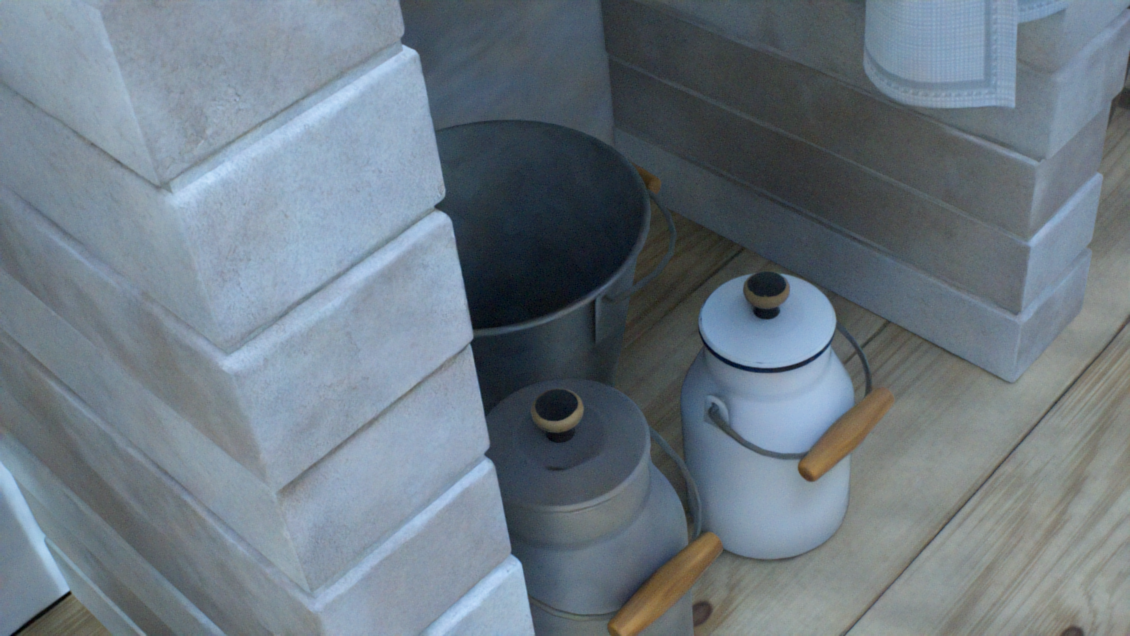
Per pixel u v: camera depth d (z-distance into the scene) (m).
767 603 1.023
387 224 0.546
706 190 1.288
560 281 1.155
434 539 0.657
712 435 0.985
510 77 1.212
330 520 0.602
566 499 0.832
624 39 1.251
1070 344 1.171
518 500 0.837
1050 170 1.023
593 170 1.080
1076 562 1.019
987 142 1.029
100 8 0.423
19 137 0.550
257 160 0.487
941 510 1.065
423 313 0.579
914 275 1.156
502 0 1.164
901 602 1.012
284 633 0.675
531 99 1.244
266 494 0.576
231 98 0.471
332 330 0.544
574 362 0.998
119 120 0.457
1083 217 1.108
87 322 0.619
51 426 0.796
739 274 1.273
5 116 0.548
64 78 0.472
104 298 0.580
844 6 1.052
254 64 0.472
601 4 1.248
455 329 0.598
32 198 0.583
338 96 0.504
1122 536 1.030
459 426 0.639
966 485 1.079
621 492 0.839
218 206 0.482
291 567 0.609
